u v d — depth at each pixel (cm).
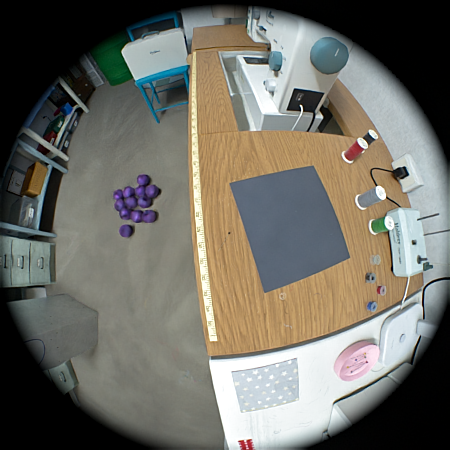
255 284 22.3
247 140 26.9
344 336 20.1
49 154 101.4
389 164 26.2
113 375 81.0
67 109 104.6
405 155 21.3
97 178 111.8
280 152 26.3
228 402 18.4
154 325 90.4
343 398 17.1
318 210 24.0
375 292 21.3
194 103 29.3
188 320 91.2
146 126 120.5
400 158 22.9
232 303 21.9
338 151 26.5
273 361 19.9
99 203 107.1
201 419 74.1
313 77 18.5
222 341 20.8
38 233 82.2
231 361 20.1
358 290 21.5
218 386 19.2
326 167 25.7
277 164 25.8
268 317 21.4
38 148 92.3
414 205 23.7
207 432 70.5
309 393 18.1
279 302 21.8
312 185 24.8
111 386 78.4
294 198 24.4
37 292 83.2
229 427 16.9
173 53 65.4
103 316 90.9
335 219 23.6
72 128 128.1
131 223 103.3
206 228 23.9
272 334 20.8
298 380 18.9
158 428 70.1
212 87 30.6
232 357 20.8
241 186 24.8
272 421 17.0
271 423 16.9
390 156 26.7
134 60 60.8
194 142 26.9
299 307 21.5
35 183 80.9
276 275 22.3
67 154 121.1
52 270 94.2
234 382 19.2
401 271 18.8
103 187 109.7
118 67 117.5
